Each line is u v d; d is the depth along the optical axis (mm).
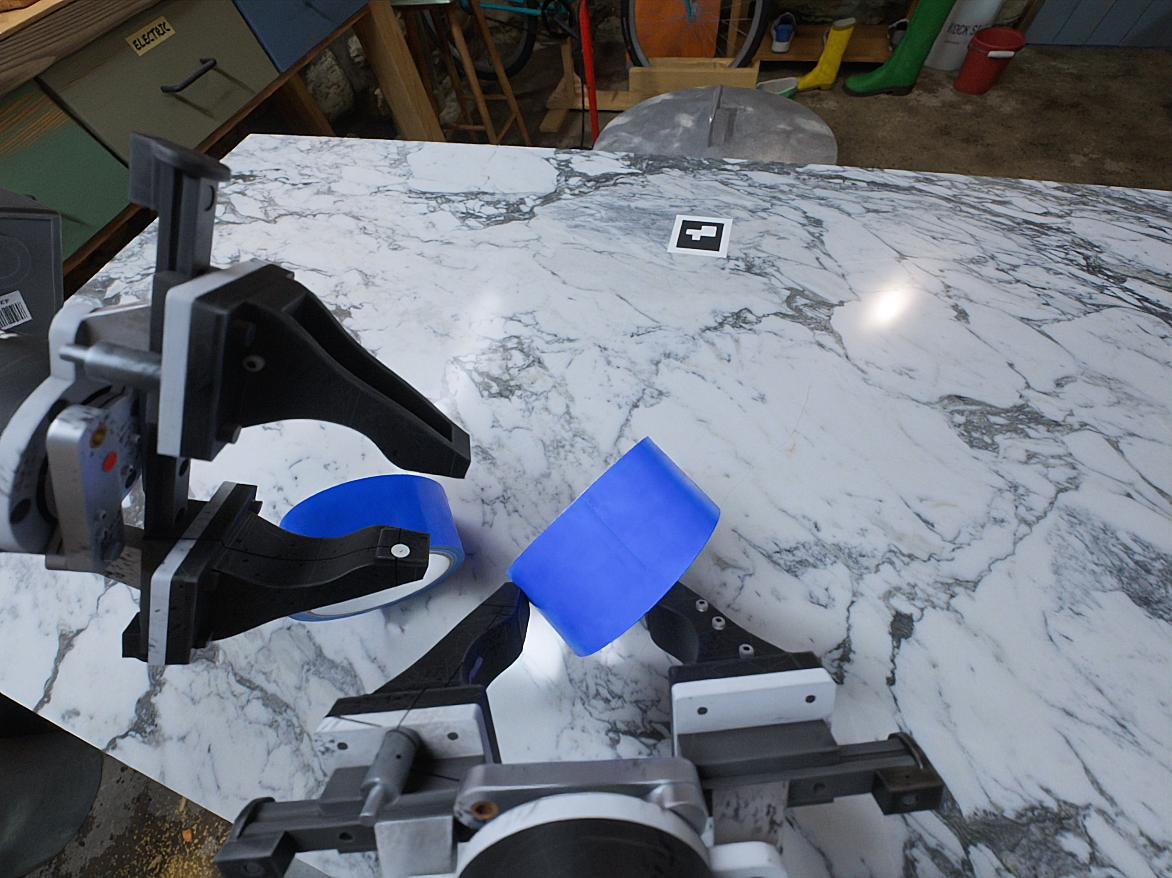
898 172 434
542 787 85
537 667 255
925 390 315
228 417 103
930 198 411
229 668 272
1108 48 1806
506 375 361
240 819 97
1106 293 339
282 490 330
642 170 480
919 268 371
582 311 387
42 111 557
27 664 286
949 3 1501
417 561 156
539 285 409
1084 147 1513
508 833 76
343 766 104
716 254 404
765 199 435
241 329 90
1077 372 309
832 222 409
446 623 272
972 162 1533
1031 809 203
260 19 787
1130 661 226
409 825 96
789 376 332
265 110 1374
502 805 86
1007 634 238
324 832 97
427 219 477
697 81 1736
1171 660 224
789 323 357
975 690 227
